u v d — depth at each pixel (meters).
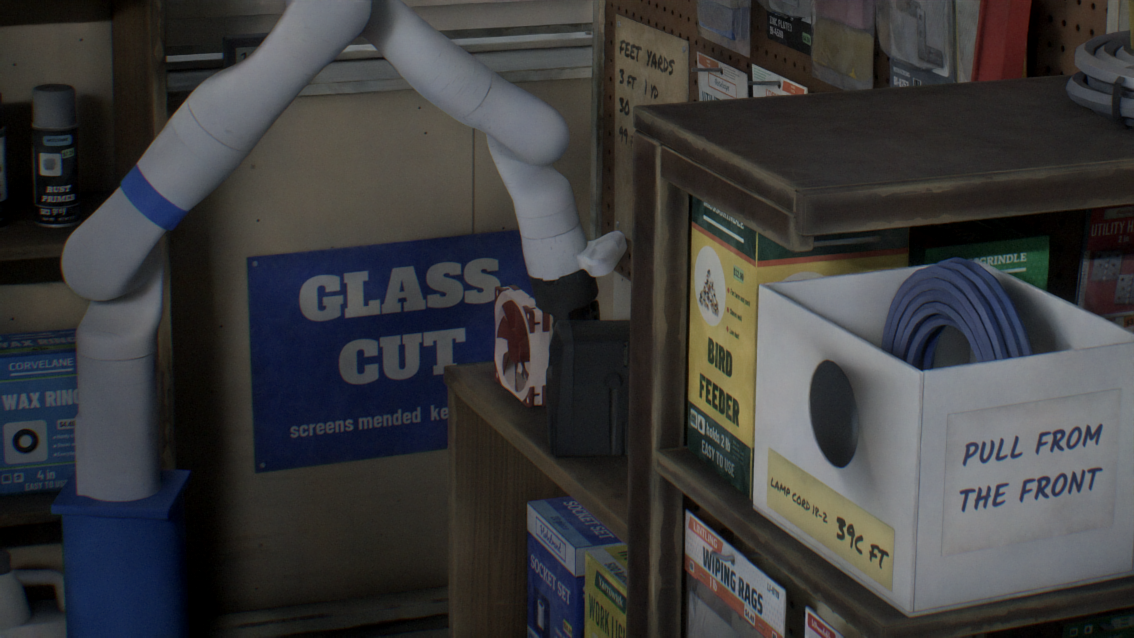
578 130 4.451
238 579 4.325
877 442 2.005
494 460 3.423
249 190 4.228
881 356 1.993
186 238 4.196
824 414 2.207
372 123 4.297
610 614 3.203
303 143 4.253
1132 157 2.191
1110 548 2.053
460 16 4.494
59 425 3.932
